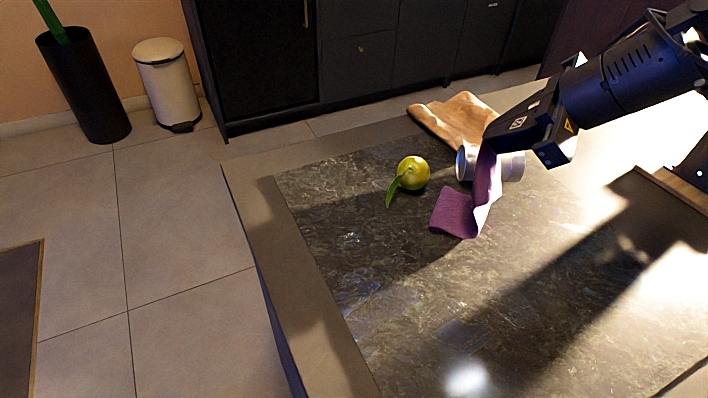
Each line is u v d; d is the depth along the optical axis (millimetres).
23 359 1148
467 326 413
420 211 526
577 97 335
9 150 1812
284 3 1579
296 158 598
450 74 2236
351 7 1713
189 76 1868
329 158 597
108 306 1282
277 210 522
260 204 529
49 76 1792
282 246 481
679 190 559
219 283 1356
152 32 1863
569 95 339
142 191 1653
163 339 1211
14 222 1514
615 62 310
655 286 454
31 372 1124
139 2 1761
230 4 1493
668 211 543
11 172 1710
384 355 389
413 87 2258
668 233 515
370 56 1922
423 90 2294
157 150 1843
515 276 458
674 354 397
